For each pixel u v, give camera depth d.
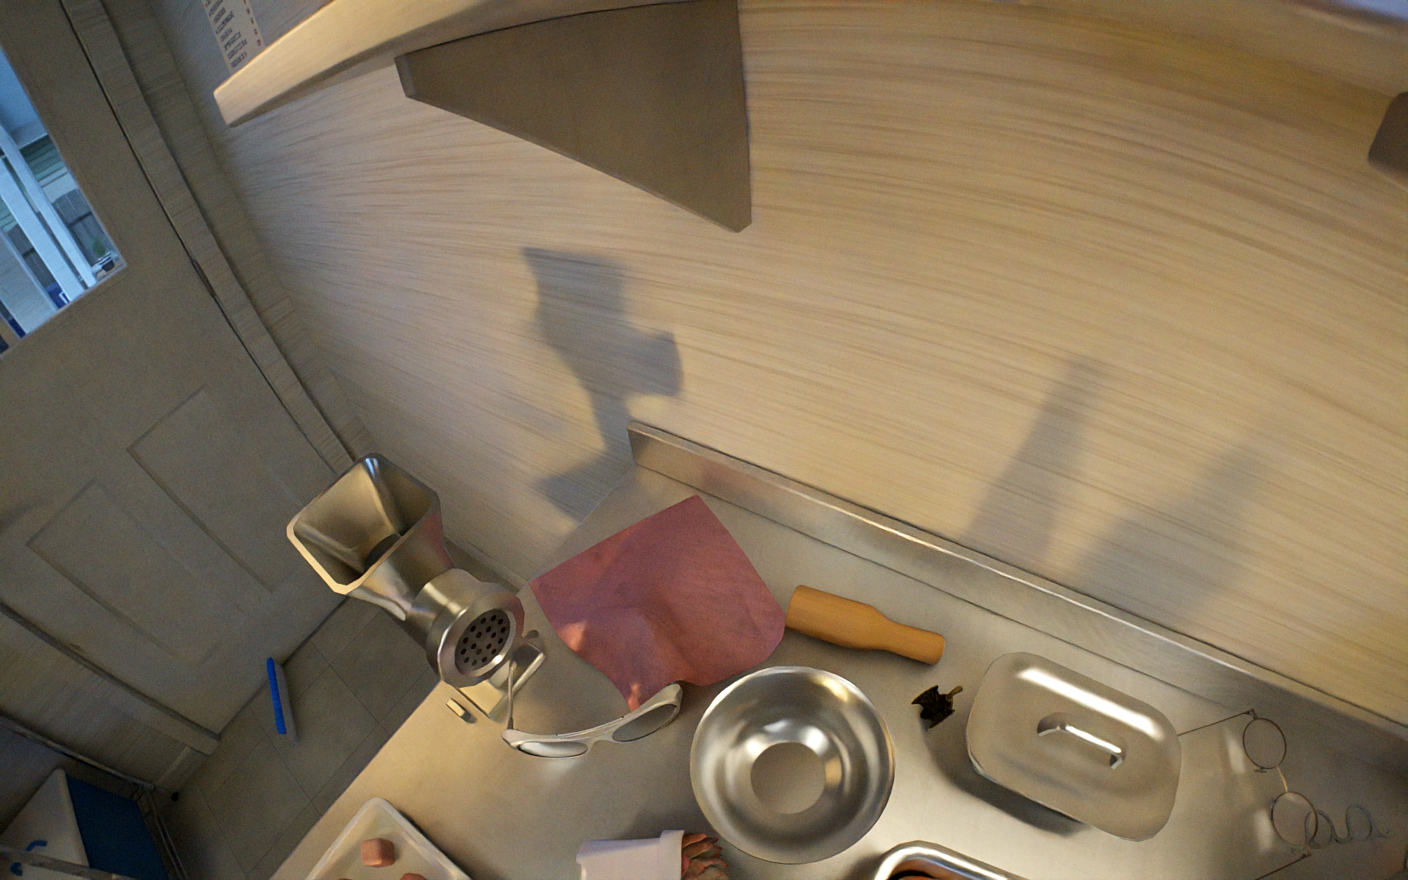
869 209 0.304
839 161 0.292
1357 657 0.240
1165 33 0.148
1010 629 0.441
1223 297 0.204
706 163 0.286
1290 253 0.167
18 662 0.710
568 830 0.371
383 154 0.531
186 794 1.115
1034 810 0.331
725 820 0.329
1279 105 0.134
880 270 0.328
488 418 0.856
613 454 0.695
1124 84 0.175
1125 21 0.144
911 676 0.428
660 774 0.398
